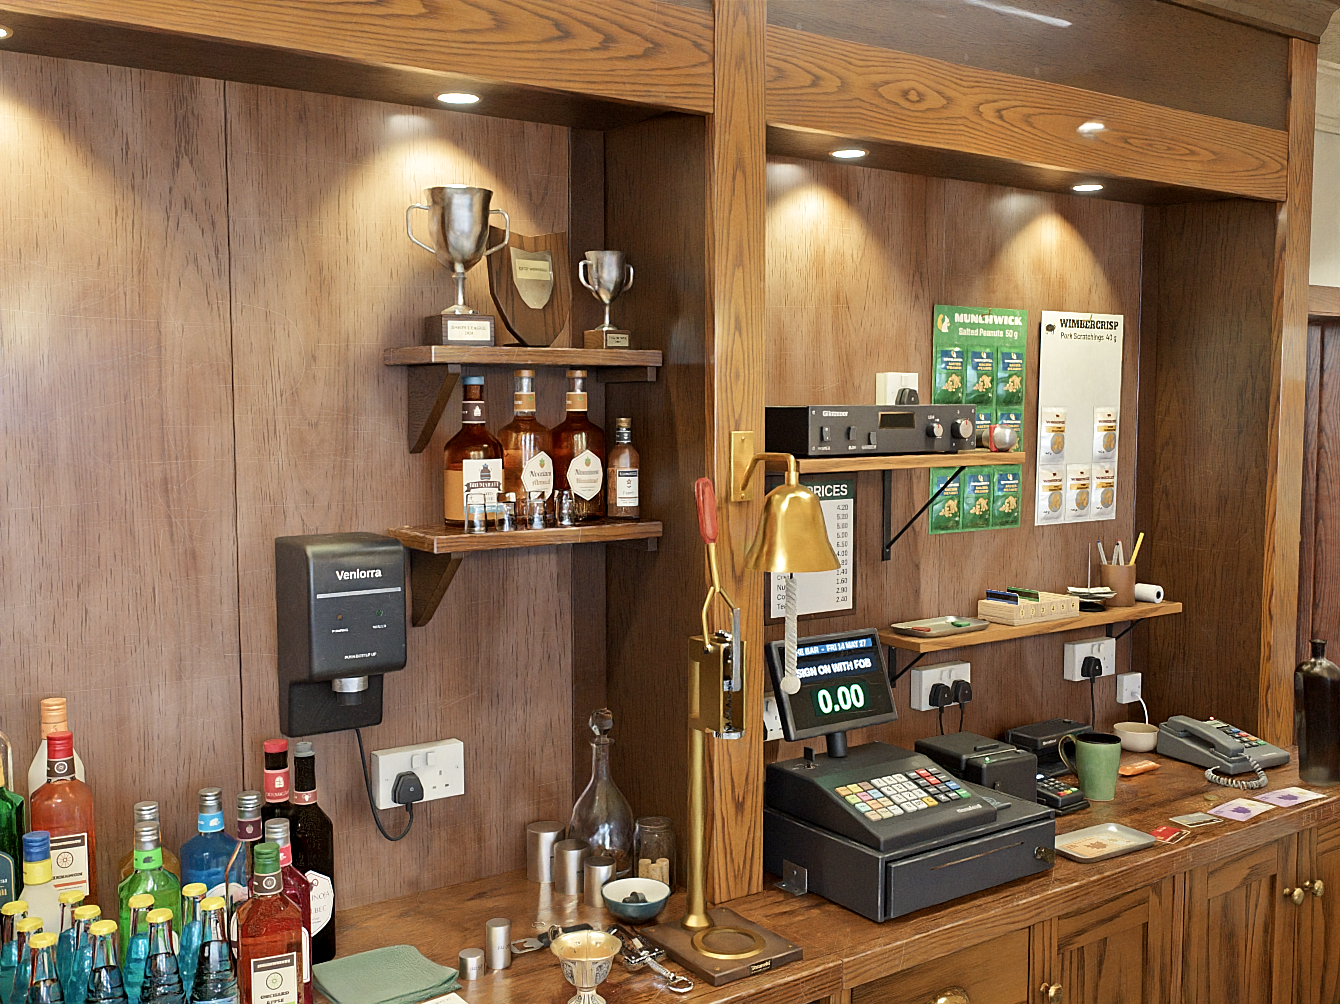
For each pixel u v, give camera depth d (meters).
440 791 2.107
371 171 2.012
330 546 1.868
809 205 2.516
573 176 2.213
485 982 1.806
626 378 2.186
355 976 1.803
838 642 2.295
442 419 2.106
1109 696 3.151
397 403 2.061
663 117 2.100
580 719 2.291
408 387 2.069
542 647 2.240
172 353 1.861
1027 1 2.374
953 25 2.271
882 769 2.205
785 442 2.239
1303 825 2.570
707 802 2.082
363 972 1.814
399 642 1.925
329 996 1.759
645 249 2.159
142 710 1.869
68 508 1.796
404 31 1.695
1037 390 2.929
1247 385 2.981
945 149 2.277
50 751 1.685
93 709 1.831
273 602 1.968
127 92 1.805
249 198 1.909
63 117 1.761
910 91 2.214
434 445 2.101
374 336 2.032
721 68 1.982
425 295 2.076
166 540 1.873
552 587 2.244
